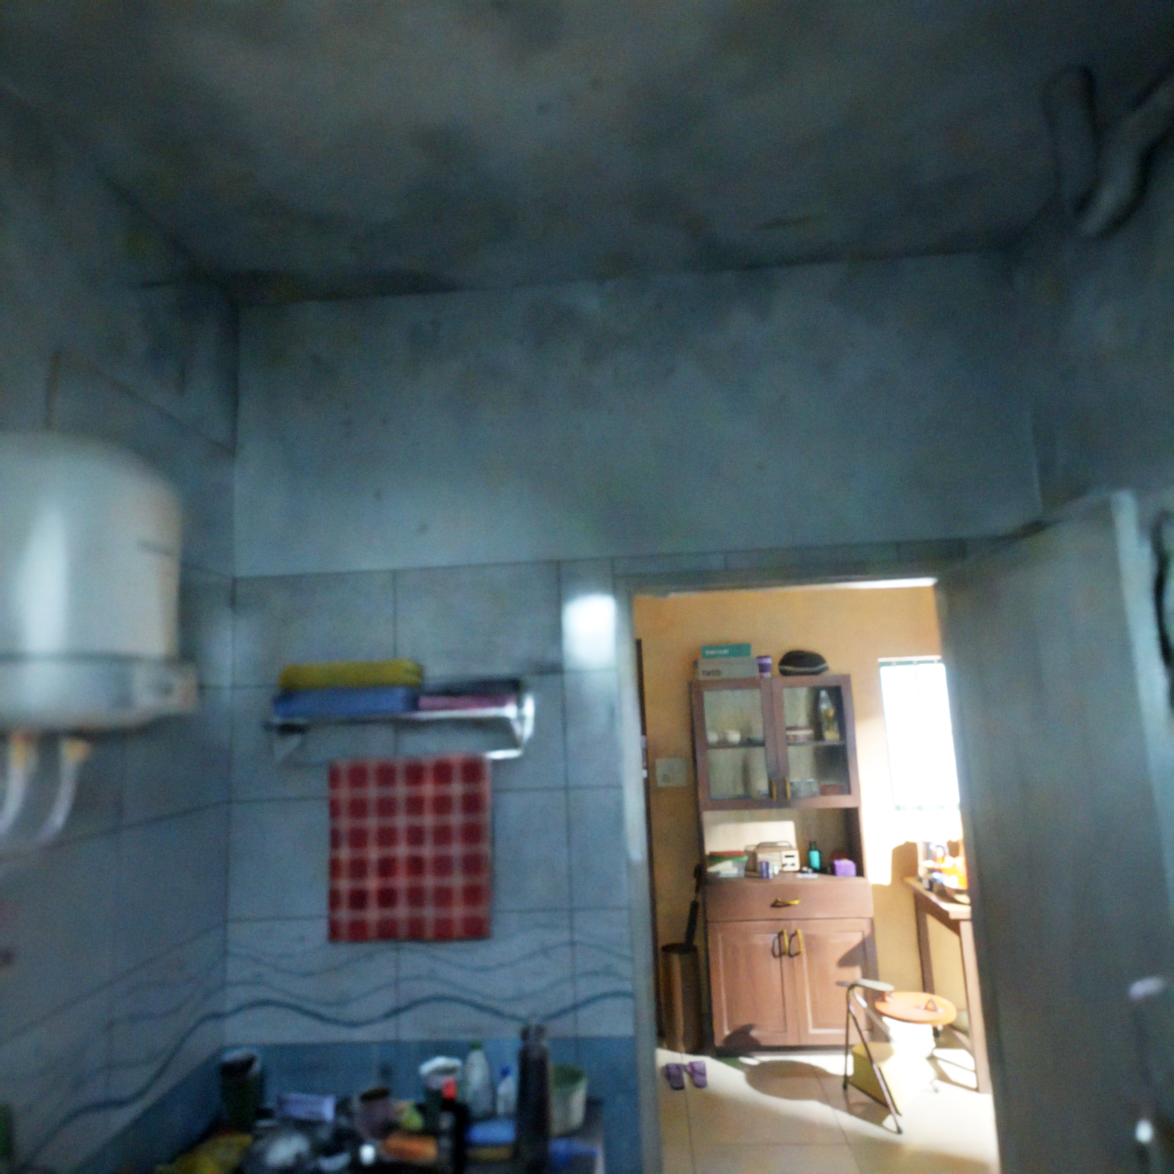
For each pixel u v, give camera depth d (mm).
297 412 2286
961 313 2198
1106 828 1362
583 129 1679
